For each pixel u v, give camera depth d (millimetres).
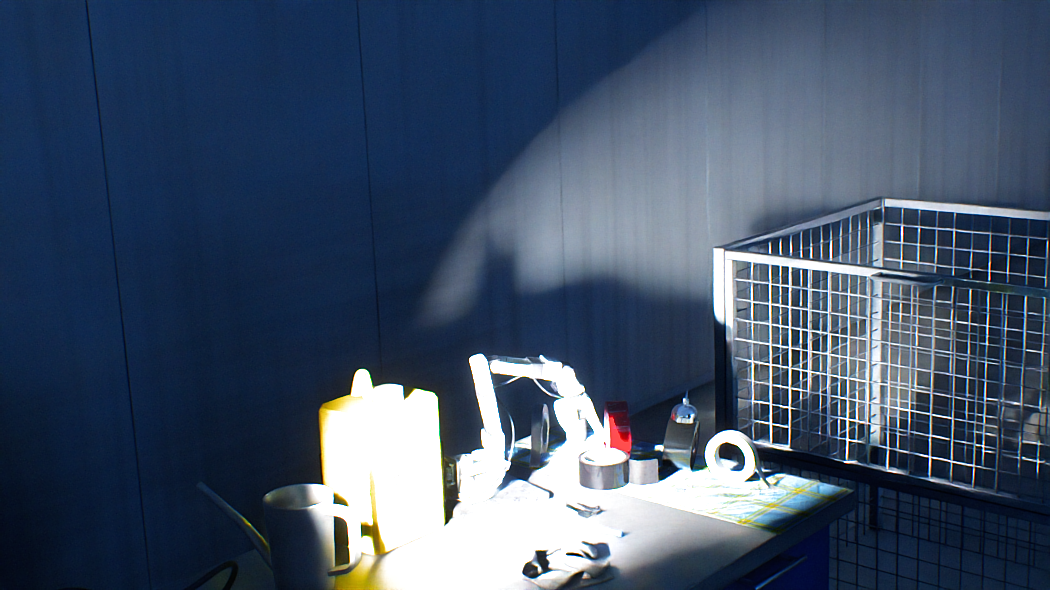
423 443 2542
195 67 4138
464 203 5036
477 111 5027
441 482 2591
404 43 4730
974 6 7802
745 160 6329
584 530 2575
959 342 6775
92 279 3974
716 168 6169
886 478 3263
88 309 3977
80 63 3867
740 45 6187
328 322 4635
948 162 7810
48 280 3876
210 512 4377
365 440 2453
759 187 6441
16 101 3744
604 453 2831
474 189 5065
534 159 5283
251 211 4350
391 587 2377
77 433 4000
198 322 4256
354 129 4615
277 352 4493
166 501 4252
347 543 2537
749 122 6315
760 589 2496
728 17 6094
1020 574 3880
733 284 3420
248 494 4478
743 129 6286
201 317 4262
